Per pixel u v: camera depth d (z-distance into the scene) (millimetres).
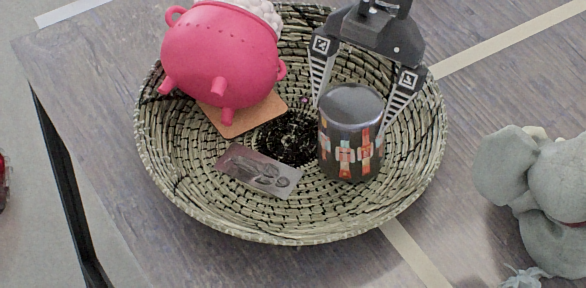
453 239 1218
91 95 1367
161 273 1186
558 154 1067
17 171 2227
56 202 2173
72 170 1637
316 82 1223
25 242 2104
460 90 1376
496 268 1191
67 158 1611
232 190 1257
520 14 1475
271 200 1244
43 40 1436
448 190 1266
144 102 1283
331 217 1230
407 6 1144
